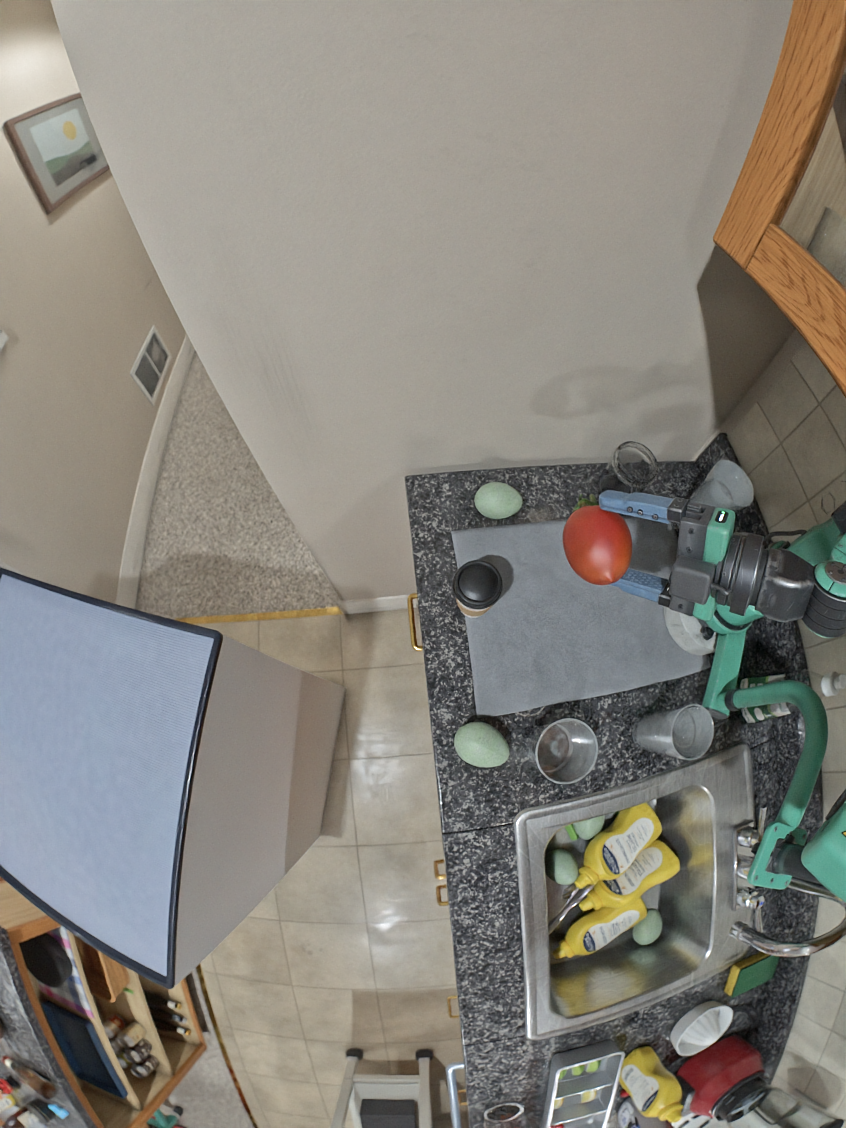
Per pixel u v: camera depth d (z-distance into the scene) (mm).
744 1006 249
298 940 1041
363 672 1457
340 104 197
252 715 629
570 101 189
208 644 516
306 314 408
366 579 1248
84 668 501
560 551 636
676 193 255
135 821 414
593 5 93
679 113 171
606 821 605
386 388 536
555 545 640
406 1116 462
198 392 2061
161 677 498
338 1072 733
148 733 466
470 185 279
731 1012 239
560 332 455
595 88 171
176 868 377
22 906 486
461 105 203
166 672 501
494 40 142
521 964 385
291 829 883
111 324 1373
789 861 170
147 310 1655
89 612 536
